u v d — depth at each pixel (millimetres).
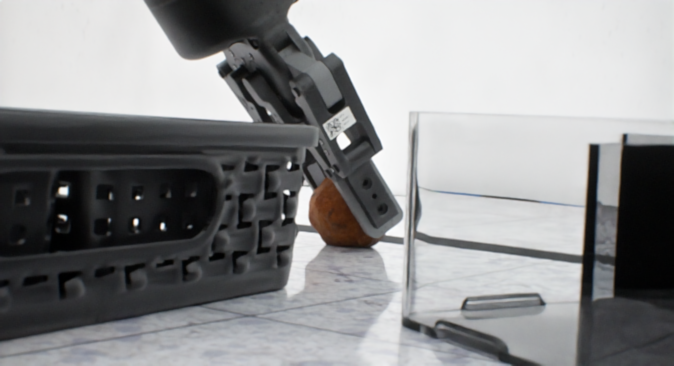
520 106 1018
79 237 365
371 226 591
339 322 382
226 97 1202
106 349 319
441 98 1052
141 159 358
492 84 1030
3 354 305
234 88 602
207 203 411
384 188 582
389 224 594
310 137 438
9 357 302
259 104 578
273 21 546
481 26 1034
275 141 417
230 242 408
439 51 1051
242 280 419
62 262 333
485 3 1031
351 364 318
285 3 549
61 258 333
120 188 369
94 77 1315
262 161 419
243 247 416
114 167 348
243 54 578
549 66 994
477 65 1037
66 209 366
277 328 365
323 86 529
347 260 551
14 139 305
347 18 1109
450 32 1047
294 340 347
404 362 324
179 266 384
